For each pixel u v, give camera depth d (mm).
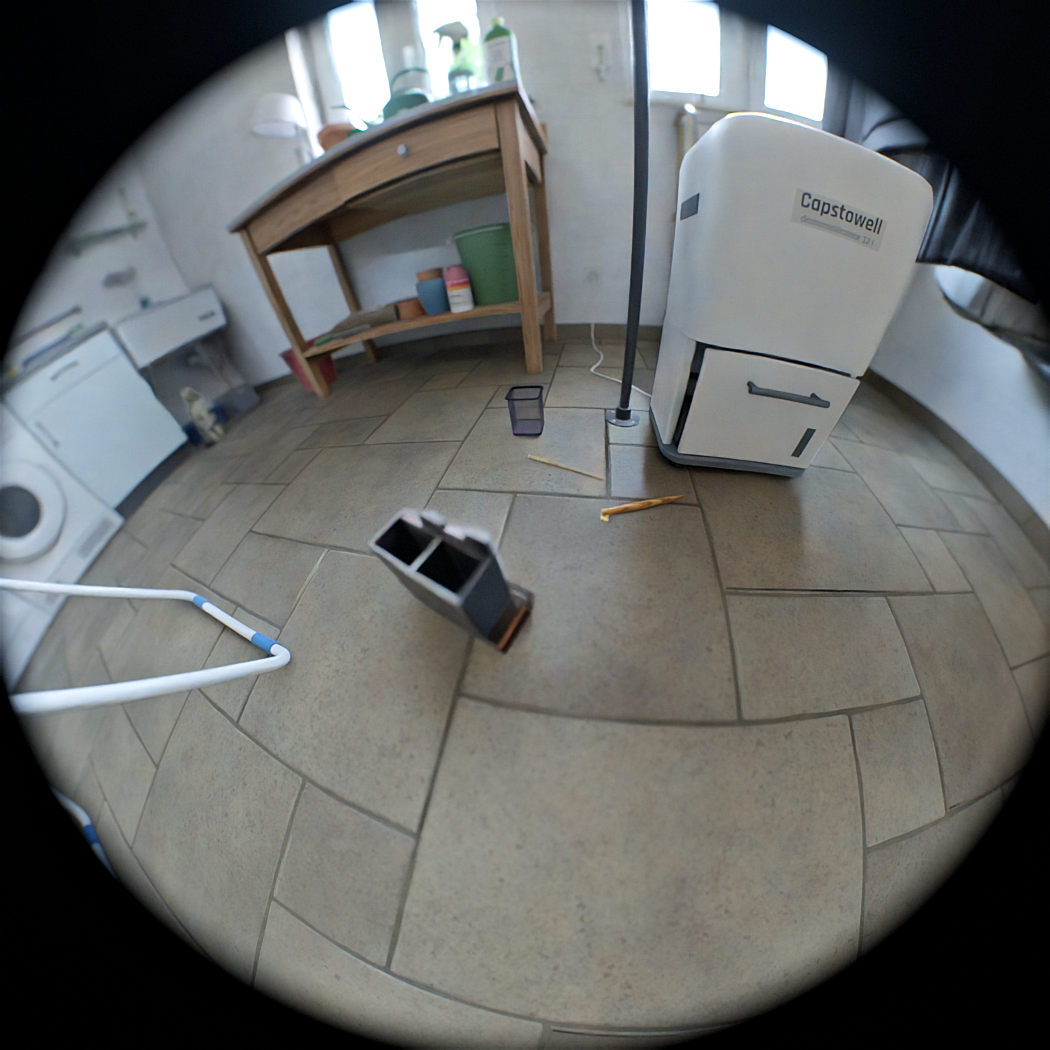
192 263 819
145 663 284
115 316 564
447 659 319
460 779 226
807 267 191
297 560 446
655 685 276
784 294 226
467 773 230
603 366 916
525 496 498
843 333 228
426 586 227
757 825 154
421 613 364
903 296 545
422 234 892
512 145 377
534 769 231
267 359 1453
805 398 293
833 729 192
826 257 173
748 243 198
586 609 349
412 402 859
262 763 216
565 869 160
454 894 143
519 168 423
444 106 284
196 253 776
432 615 361
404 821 193
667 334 430
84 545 496
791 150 103
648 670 288
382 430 748
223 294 1035
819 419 332
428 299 779
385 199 540
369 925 109
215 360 1338
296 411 1065
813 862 107
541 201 719
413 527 287
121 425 632
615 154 573
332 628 352
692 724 241
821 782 160
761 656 272
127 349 587
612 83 358
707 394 363
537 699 281
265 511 567
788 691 237
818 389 299
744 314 263
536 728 260
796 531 385
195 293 823
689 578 360
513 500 497
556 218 807
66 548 409
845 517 387
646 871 149
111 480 620
